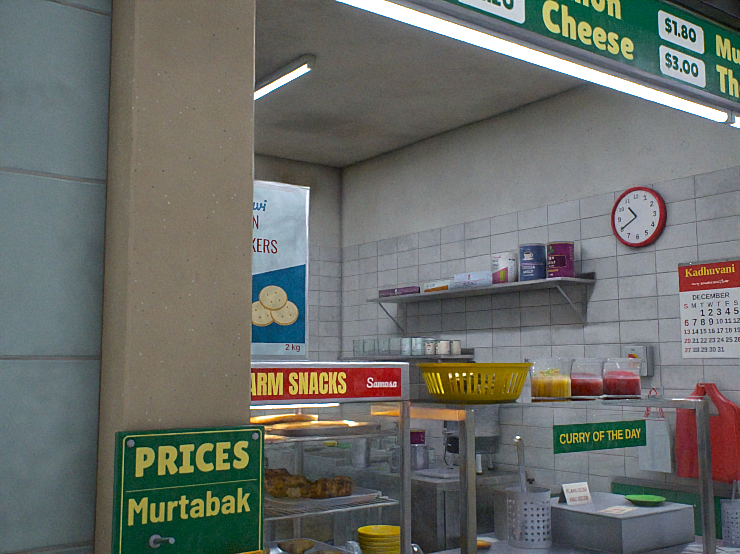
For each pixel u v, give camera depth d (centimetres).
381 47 352.3
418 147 498.7
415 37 341.9
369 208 534.7
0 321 86.7
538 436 409.1
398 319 503.3
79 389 90.9
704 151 347.2
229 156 95.6
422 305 486.2
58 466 88.9
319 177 552.2
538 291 415.1
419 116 448.5
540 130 421.1
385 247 518.4
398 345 501.7
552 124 414.9
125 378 86.3
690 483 342.6
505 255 410.0
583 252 394.1
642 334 365.3
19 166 89.3
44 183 90.7
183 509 87.2
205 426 90.8
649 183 367.5
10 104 89.4
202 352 91.4
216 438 90.1
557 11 159.0
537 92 410.4
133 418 86.1
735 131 336.8
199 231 92.5
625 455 368.4
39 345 88.8
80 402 90.9
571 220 401.2
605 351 380.4
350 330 542.9
